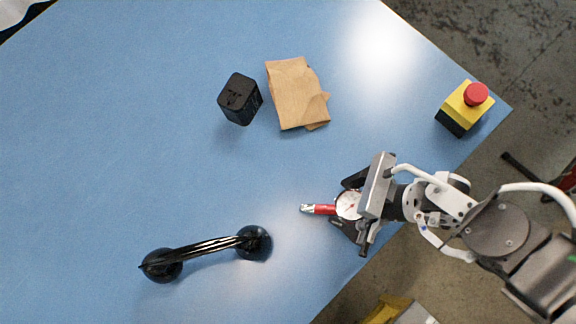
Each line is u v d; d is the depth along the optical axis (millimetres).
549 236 267
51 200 528
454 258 1237
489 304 1201
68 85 572
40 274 504
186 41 591
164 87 572
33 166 541
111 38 592
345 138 552
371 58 584
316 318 1191
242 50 588
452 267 1230
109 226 520
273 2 609
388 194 382
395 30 597
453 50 1428
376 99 567
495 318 1191
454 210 320
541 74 1403
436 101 567
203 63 582
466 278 1221
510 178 1304
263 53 586
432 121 559
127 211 525
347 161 543
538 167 1314
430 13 1468
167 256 429
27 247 512
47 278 502
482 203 295
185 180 536
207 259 509
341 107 564
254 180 536
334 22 600
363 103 565
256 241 454
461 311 1196
